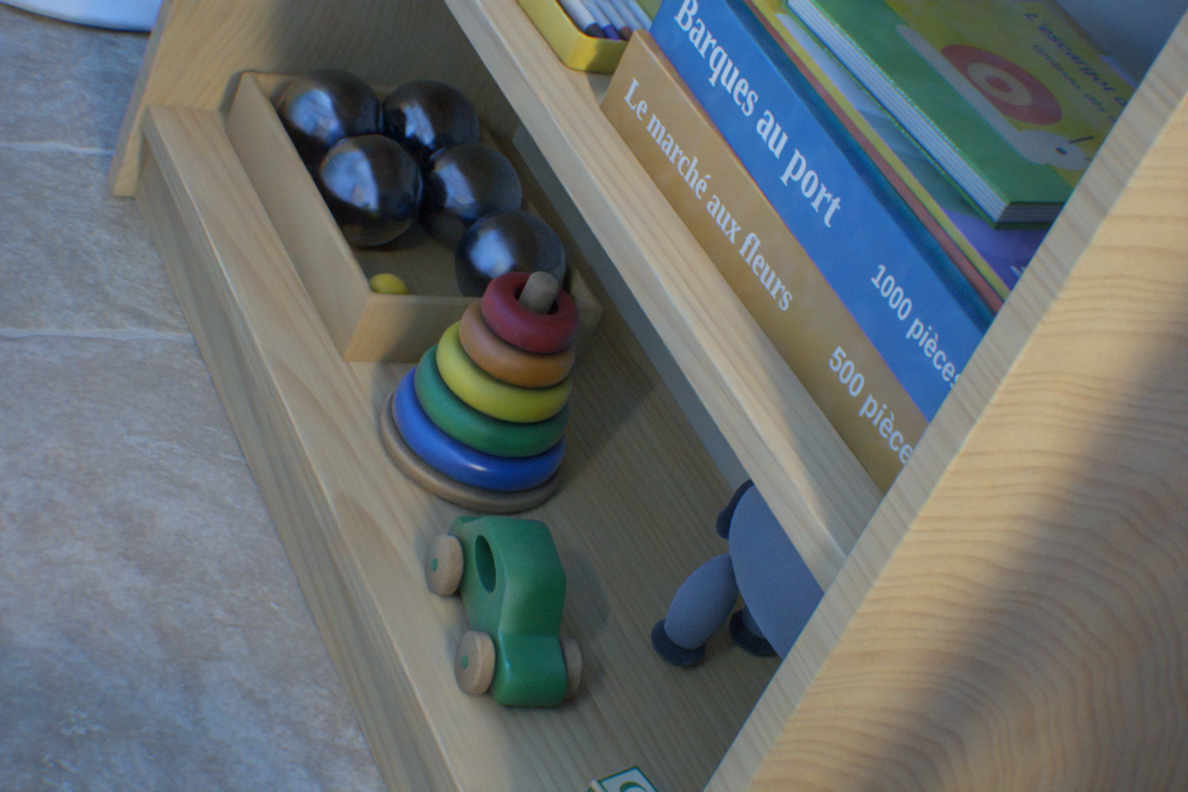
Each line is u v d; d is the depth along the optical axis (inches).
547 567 45.33
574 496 51.74
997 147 35.12
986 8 39.75
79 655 46.23
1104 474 32.54
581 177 39.52
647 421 55.35
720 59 38.46
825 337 35.83
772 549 45.10
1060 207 34.61
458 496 49.40
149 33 67.23
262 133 56.33
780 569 44.80
